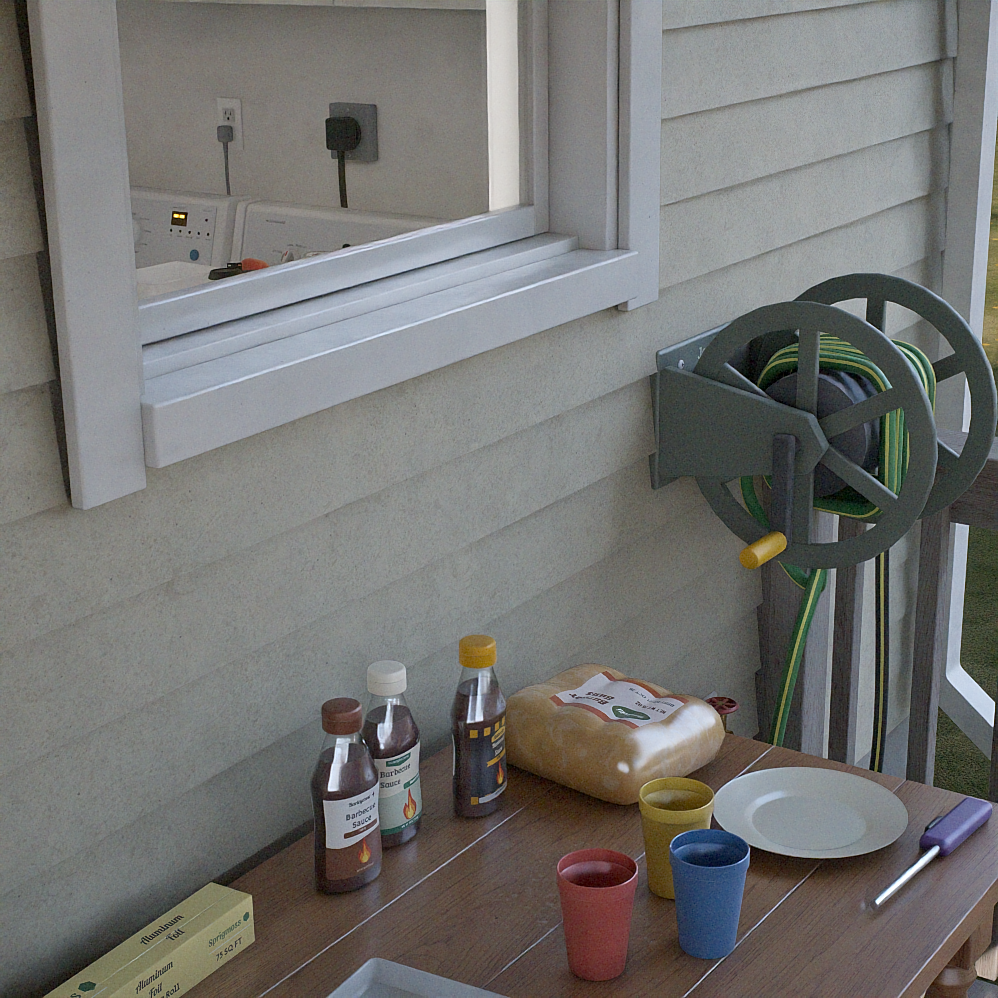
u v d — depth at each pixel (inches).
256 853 78.87
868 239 121.89
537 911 73.14
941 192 131.67
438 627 86.97
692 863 70.89
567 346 92.81
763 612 117.02
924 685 111.56
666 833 72.62
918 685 111.79
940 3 125.65
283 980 68.84
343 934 71.73
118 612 69.45
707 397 99.01
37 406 64.37
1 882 66.25
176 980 67.46
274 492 75.48
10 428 63.45
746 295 108.26
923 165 127.46
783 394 98.34
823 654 118.61
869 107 118.41
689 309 102.79
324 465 77.96
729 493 101.66
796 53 108.40
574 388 93.59
